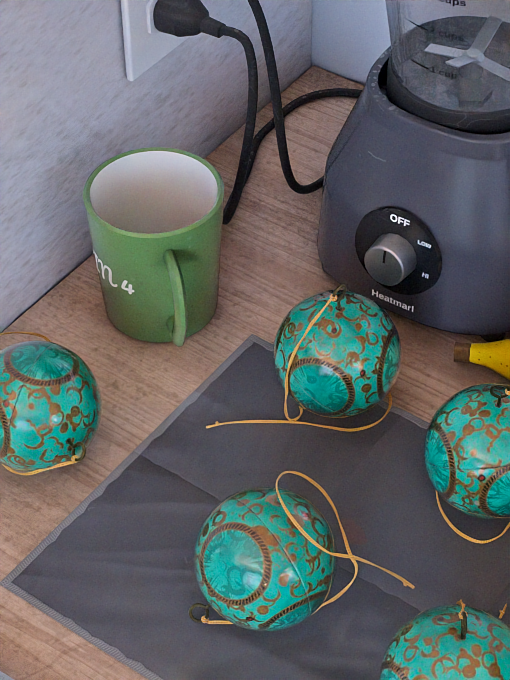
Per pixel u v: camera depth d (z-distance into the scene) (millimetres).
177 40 1072
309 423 992
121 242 979
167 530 938
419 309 1034
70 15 978
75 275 1090
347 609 898
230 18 1129
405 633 810
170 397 1012
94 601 904
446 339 1045
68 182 1049
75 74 1007
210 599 859
